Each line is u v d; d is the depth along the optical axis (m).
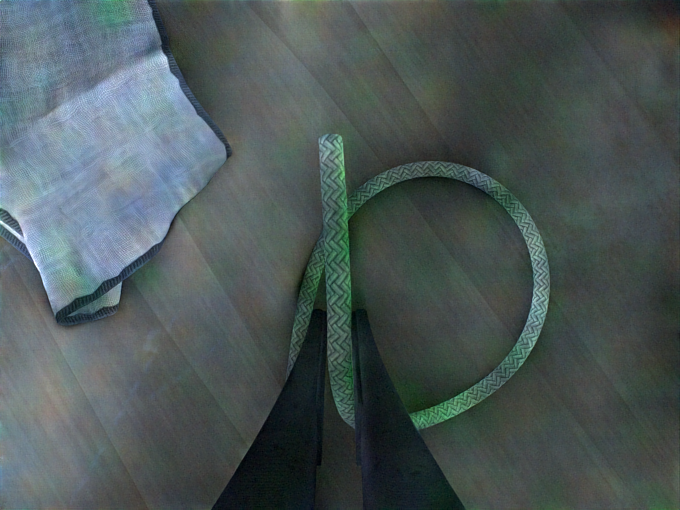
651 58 0.305
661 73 0.305
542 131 0.294
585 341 0.278
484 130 0.291
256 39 0.289
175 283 0.267
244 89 0.284
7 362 0.255
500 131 0.292
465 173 0.278
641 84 0.303
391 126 0.287
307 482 0.100
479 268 0.280
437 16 0.299
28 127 0.256
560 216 0.287
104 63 0.271
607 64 0.303
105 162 0.263
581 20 0.306
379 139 0.286
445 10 0.300
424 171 0.277
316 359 0.145
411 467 0.100
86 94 0.255
